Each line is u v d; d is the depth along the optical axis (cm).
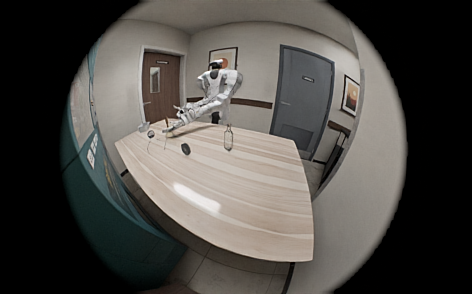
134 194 80.9
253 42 108.7
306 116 142.8
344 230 16.7
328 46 52.4
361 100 19.5
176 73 161.8
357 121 26.7
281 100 148.6
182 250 41.9
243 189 35.1
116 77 46.9
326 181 54.0
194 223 22.3
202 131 81.5
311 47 73.6
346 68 56.1
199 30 108.1
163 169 39.5
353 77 55.4
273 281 24.7
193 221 22.8
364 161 20.2
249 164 48.1
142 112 117.8
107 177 17.5
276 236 19.5
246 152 57.3
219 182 37.3
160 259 21.0
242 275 34.2
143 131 78.0
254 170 44.5
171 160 45.8
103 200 7.3
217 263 43.7
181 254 40.2
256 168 45.7
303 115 144.5
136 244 12.8
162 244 26.0
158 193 28.4
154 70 196.1
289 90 134.7
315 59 84.1
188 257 43.8
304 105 135.8
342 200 30.0
